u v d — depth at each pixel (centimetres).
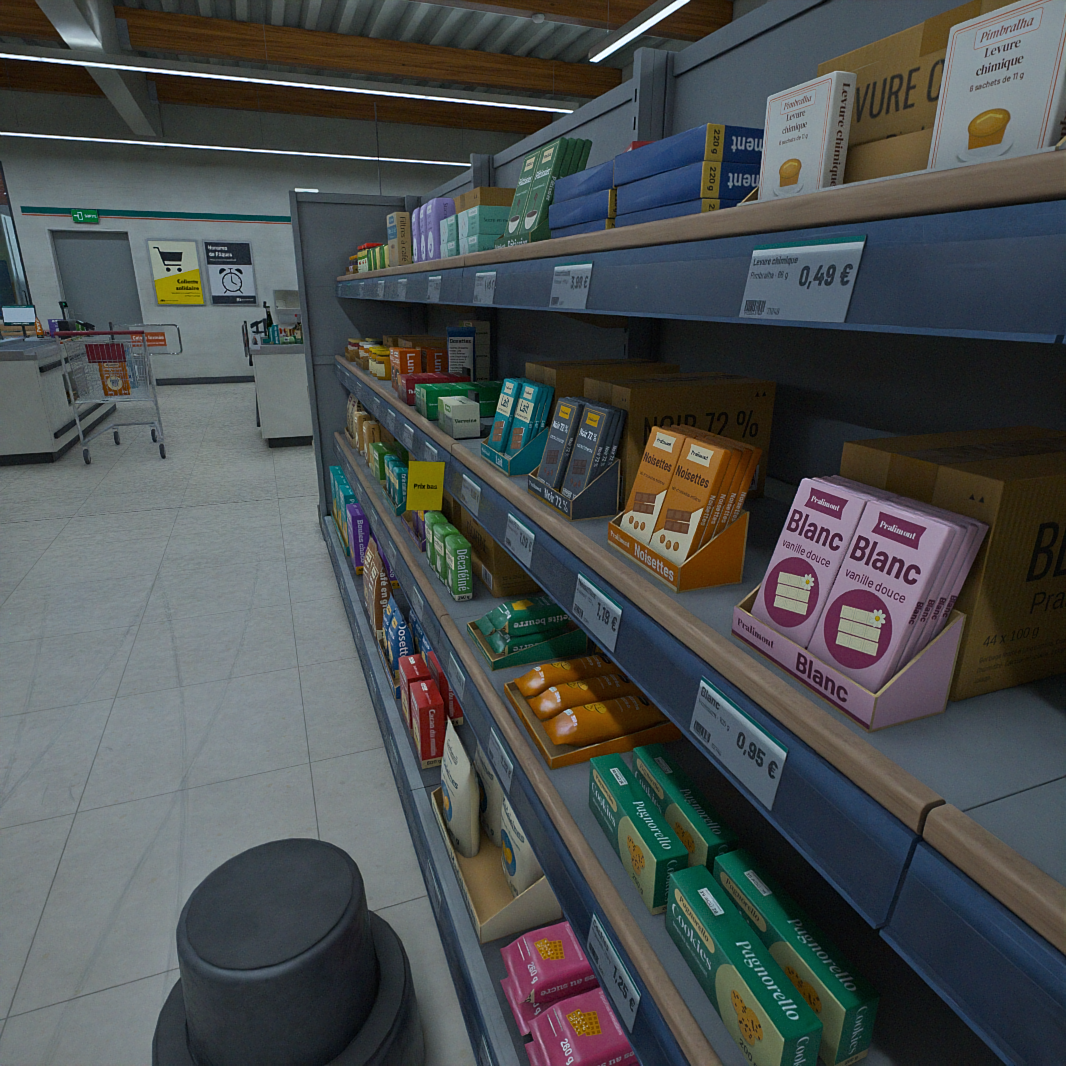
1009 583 56.0
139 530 408.6
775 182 63.0
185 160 963.7
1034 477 53.2
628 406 102.6
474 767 154.1
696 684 67.3
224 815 186.6
